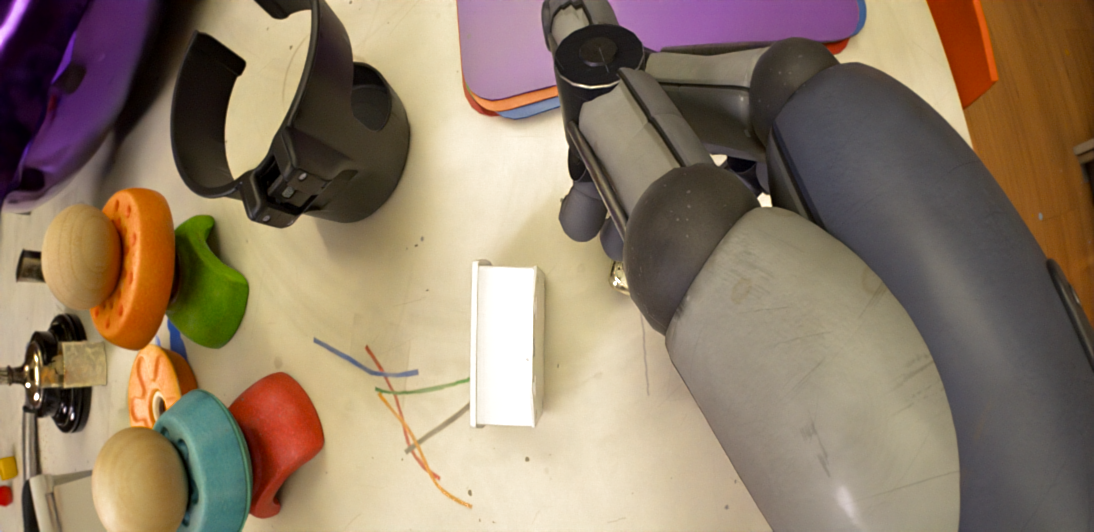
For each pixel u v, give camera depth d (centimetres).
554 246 22.0
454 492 21.9
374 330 23.2
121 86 22.4
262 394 21.4
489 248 22.5
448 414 22.2
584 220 12.5
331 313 23.7
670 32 21.0
